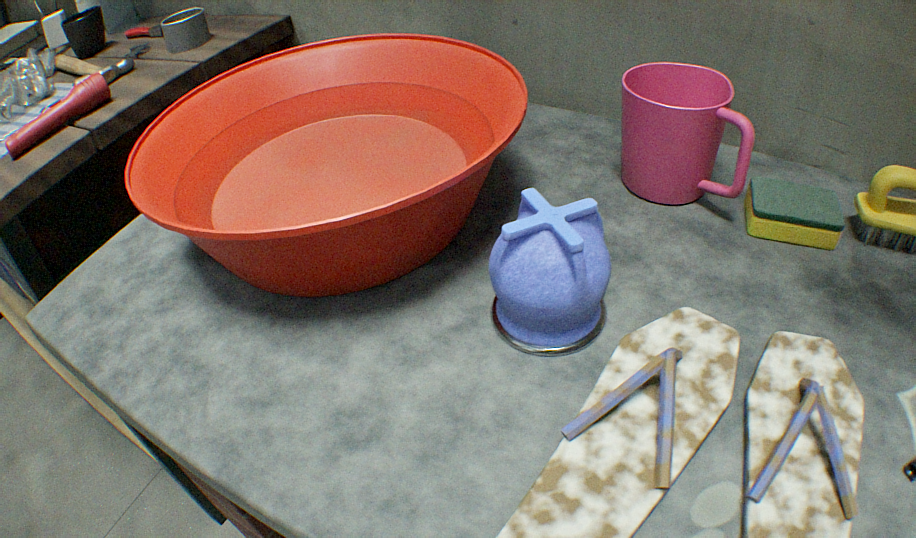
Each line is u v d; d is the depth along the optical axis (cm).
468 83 61.1
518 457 37.6
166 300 50.8
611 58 67.1
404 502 35.5
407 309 48.5
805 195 52.7
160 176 50.6
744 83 60.9
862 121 56.0
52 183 56.8
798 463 33.6
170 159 53.4
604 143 67.2
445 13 73.4
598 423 37.5
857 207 51.4
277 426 40.1
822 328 43.9
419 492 36.0
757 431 35.9
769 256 51.0
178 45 76.2
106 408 107.5
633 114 53.0
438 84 64.1
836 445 32.1
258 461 37.9
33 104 72.0
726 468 35.6
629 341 42.7
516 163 64.7
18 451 114.4
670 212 56.7
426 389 42.3
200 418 40.7
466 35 74.2
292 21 86.1
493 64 58.2
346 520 34.5
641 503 32.9
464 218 53.2
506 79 55.5
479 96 59.7
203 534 102.6
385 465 37.6
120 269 54.8
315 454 38.3
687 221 55.5
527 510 33.2
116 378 43.6
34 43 102.6
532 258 40.1
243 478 36.8
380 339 46.2
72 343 46.8
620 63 66.9
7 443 115.9
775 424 36.1
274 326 47.7
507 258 40.9
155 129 53.3
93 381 43.5
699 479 35.2
